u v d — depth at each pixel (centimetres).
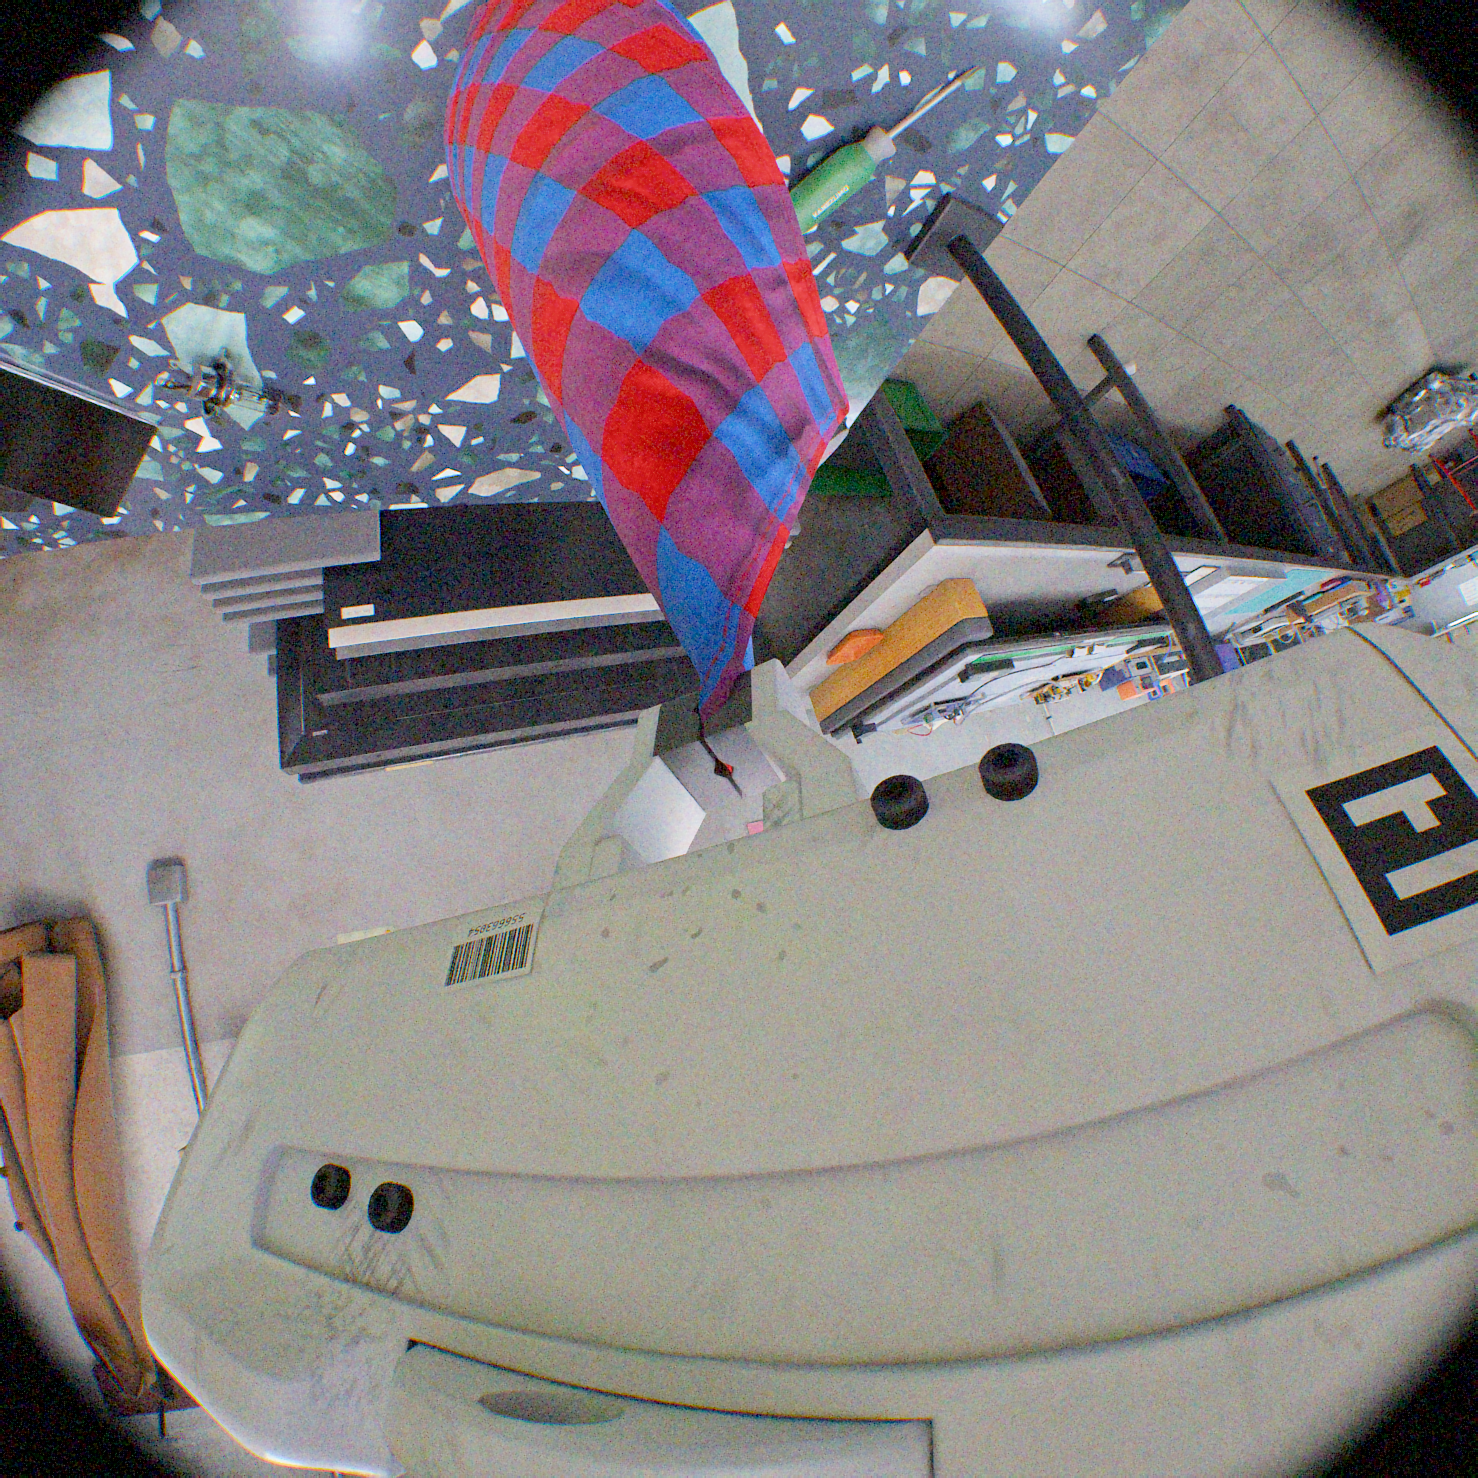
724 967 5.9
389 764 79.1
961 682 93.5
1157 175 92.1
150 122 15.2
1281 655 5.2
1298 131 77.8
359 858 95.8
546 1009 6.5
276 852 90.2
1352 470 279.9
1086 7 20.7
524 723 81.2
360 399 37.0
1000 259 113.2
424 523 71.3
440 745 77.2
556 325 12.2
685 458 11.2
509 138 13.2
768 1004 5.4
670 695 90.9
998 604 104.4
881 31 22.2
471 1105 6.0
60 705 79.5
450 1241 5.1
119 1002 70.8
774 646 143.5
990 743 160.1
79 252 18.4
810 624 149.9
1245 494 203.4
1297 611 199.8
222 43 13.9
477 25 17.0
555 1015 6.4
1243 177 91.3
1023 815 5.5
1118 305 131.8
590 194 11.6
